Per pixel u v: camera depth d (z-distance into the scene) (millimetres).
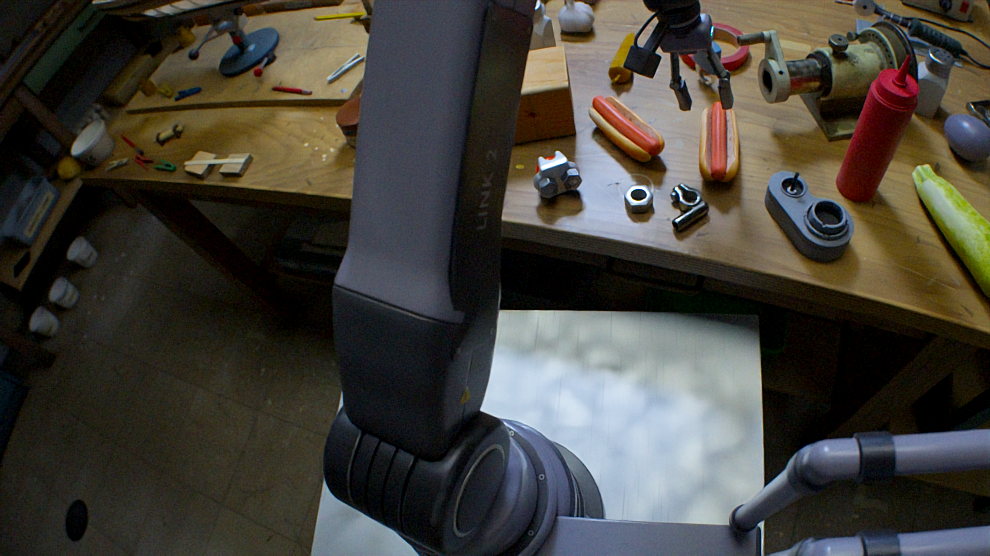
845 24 735
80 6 1409
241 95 859
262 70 879
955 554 191
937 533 200
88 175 919
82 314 1880
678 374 713
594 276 1284
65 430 1672
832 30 731
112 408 1663
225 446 1527
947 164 612
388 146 232
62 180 1795
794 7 762
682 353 723
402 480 307
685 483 661
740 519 402
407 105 221
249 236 1833
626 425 698
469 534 355
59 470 1611
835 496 1232
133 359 1725
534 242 760
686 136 679
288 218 1554
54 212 1712
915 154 624
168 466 1535
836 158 636
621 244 637
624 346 738
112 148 926
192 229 1181
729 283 697
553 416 717
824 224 571
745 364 704
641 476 672
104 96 1862
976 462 204
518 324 774
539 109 656
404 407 282
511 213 671
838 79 577
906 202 599
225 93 875
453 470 304
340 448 320
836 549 209
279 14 963
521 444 478
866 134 517
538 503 457
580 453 694
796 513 1234
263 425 1533
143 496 1510
